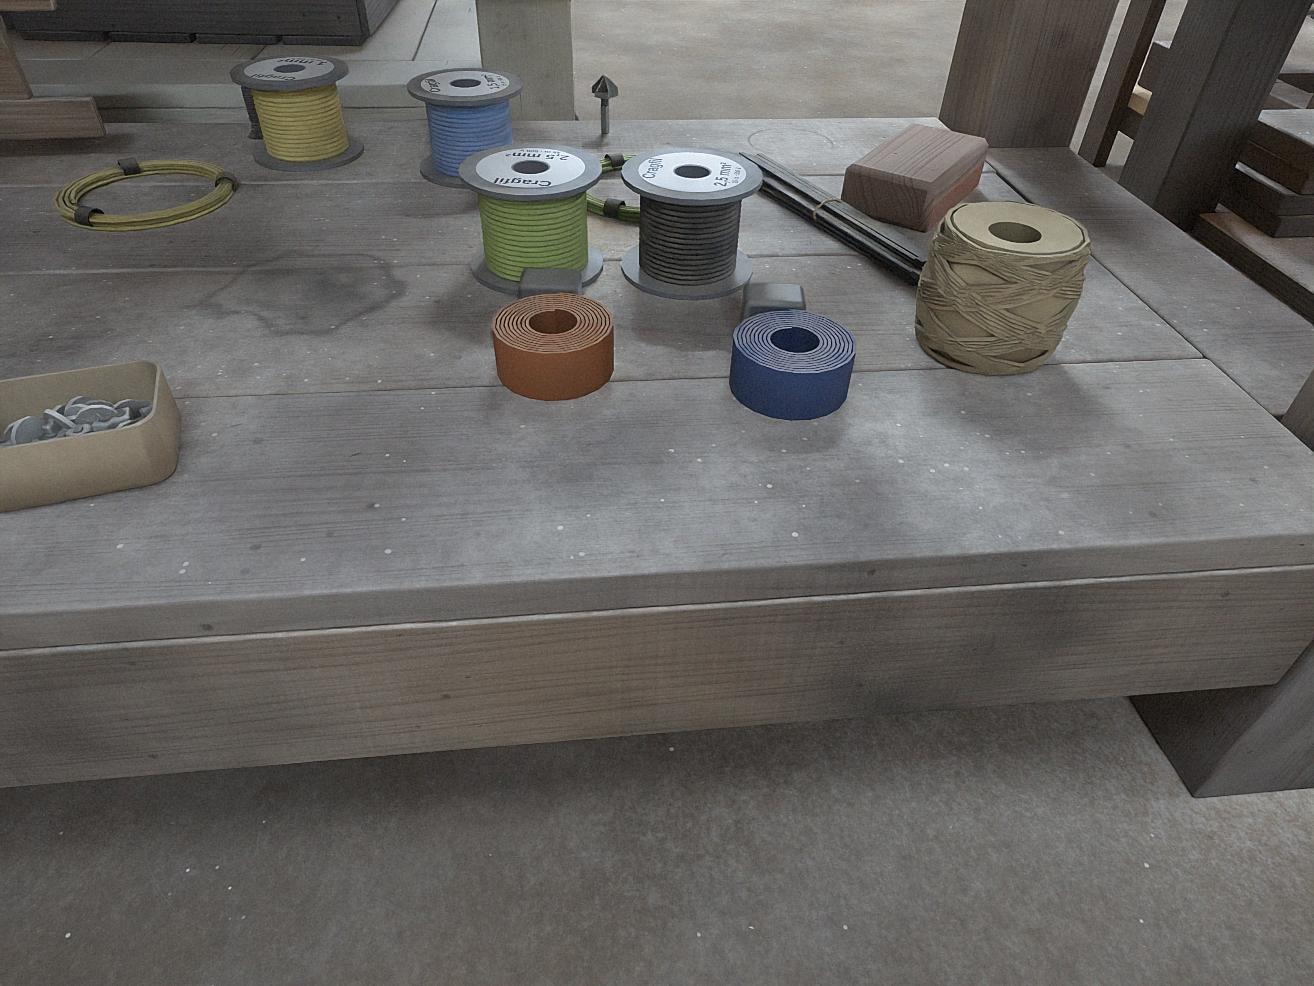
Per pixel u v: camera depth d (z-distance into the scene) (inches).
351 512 12.86
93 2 31.64
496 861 16.84
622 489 13.44
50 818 17.28
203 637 11.98
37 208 20.90
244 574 11.84
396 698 13.24
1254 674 15.53
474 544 12.41
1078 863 17.13
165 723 13.02
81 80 28.76
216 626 11.82
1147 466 14.24
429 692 13.24
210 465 13.62
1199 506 13.49
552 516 12.91
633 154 24.92
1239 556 13.30
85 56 31.02
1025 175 24.39
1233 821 17.91
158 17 32.07
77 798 17.62
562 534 12.62
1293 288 25.17
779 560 12.33
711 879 16.68
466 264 19.40
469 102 21.20
